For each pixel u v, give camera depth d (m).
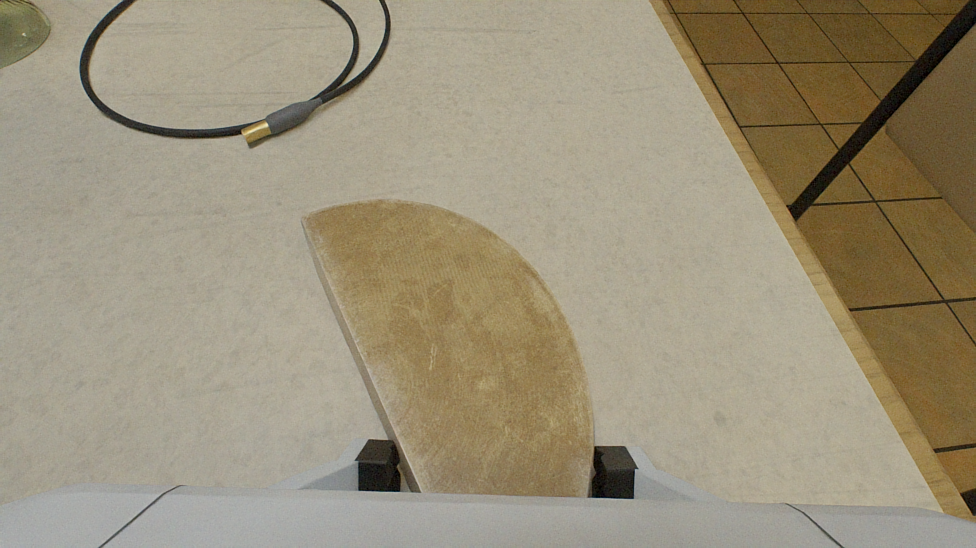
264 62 0.262
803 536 0.082
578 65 0.282
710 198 0.231
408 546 0.077
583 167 0.236
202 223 0.200
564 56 0.286
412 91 0.258
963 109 0.457
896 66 1.773
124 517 0.083
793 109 1.581
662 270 0.205
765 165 1.420
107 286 0.181
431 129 0.243
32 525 0.080
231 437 0.155
